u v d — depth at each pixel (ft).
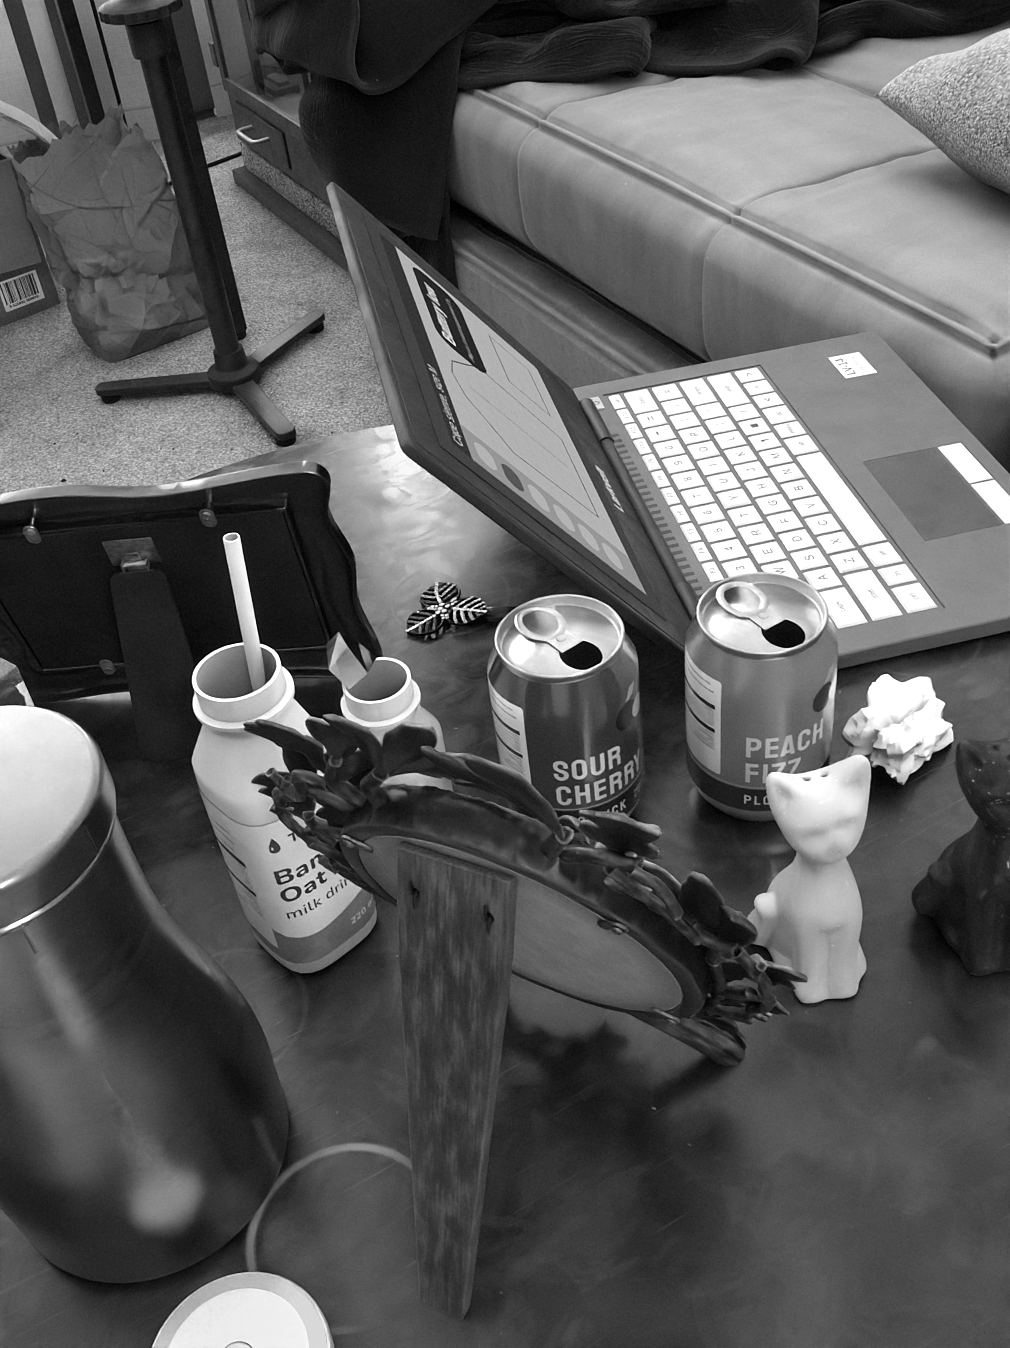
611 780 1.910
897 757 1.984
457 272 4.807
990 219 3.199
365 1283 1.531
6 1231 1.621
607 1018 1.770
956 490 2.521
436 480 2.799
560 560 1.962
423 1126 1.396
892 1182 1.559
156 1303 1.535
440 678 2.322
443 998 1.313
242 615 1.589
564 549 1.995
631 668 1.845
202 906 1.986
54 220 5.760
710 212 3.564
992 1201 1.528
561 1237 1.550
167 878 2.034
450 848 1.234
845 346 2.974
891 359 2.911
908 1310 1.446
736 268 3.432
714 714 1.866
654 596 2.211
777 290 3.318
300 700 2.315
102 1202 1.421
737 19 4.454
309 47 4.531
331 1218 1.595
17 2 7.988
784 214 3.398
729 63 4.311
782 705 1.817
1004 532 2.408
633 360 3.989
